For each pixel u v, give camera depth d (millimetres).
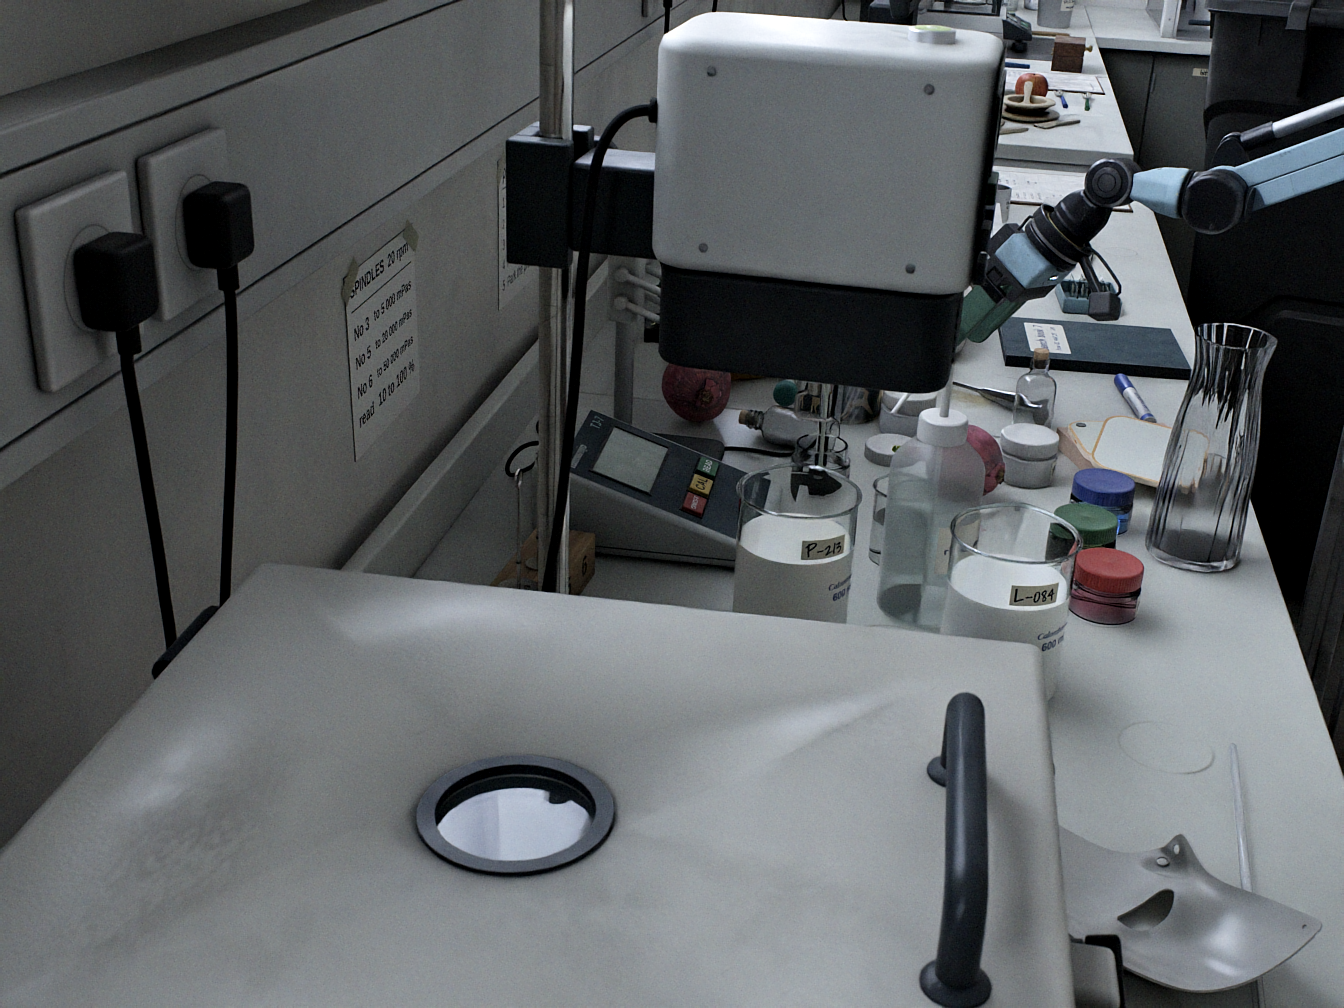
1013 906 540
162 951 505
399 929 519
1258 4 2873
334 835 563
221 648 678
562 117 860
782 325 834
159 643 951
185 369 943
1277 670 1217
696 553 1322
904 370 830
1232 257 3078
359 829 567
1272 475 3190
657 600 1277
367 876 543
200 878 539
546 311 907
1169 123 4411
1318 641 1744
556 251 875
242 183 890
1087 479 1423
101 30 811
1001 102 854
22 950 503
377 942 513
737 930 524
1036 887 550
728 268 825
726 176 804
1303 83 2908
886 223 796
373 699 645
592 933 520
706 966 508
